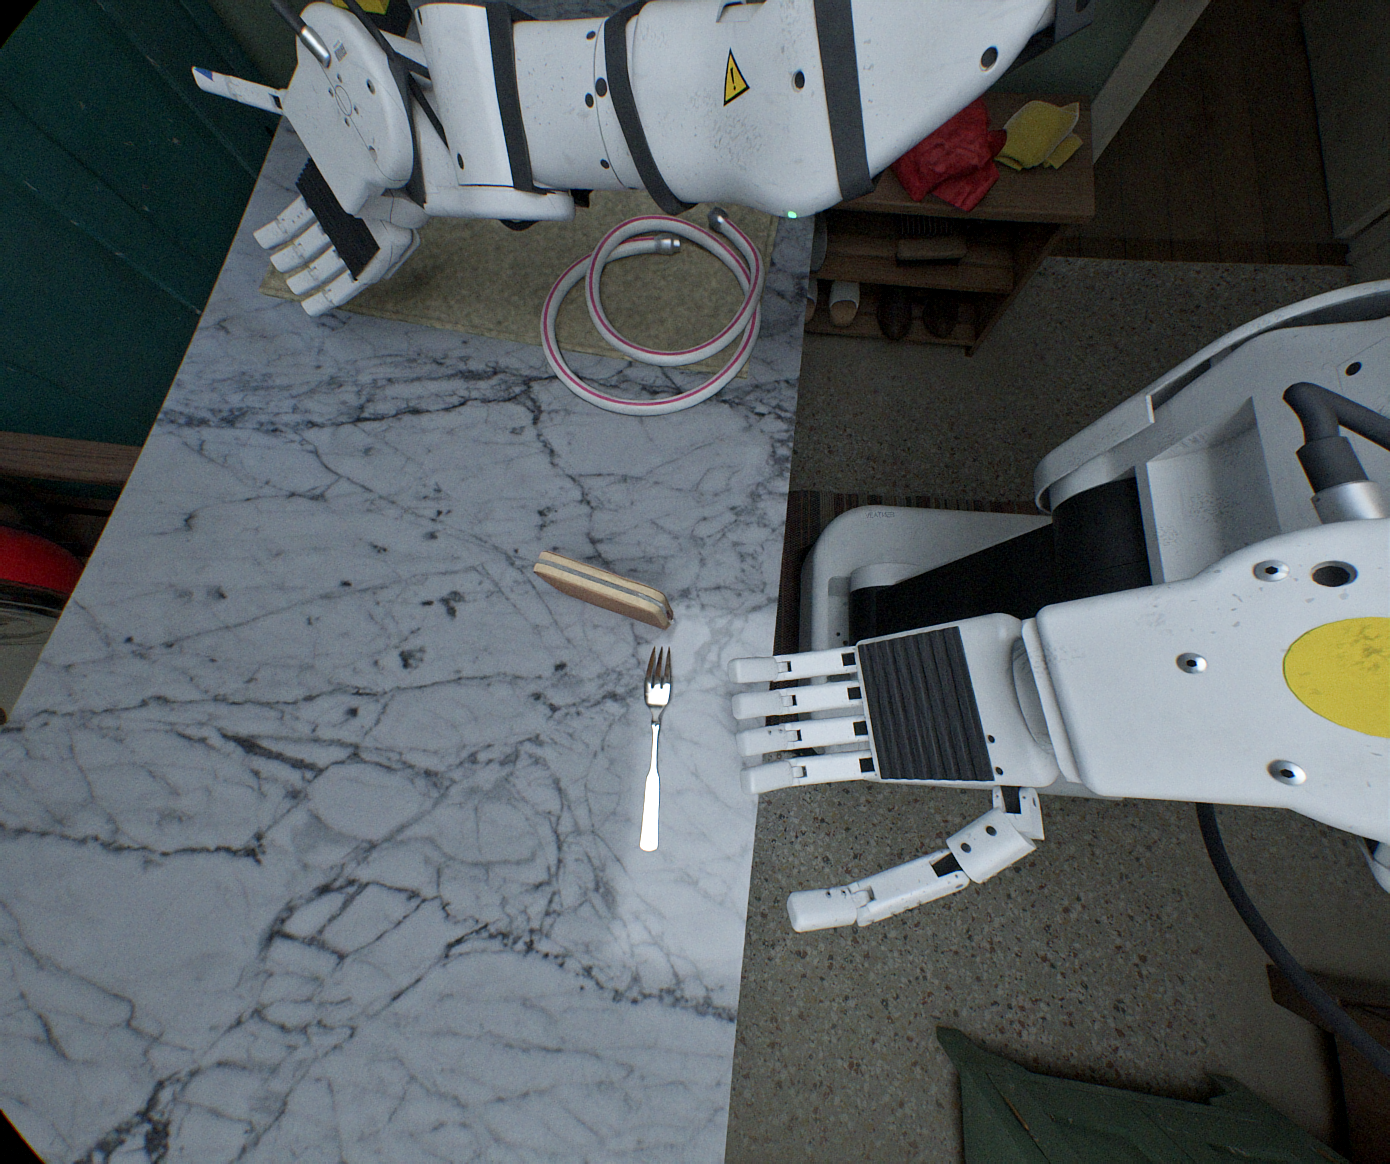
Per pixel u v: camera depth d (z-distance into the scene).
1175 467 0.362
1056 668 0.177
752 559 0.552
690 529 0.560
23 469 0.679
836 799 1.183
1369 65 1.553
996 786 0.235
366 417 0.591
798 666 0.296
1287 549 0.142
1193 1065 1.069
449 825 0.484
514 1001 0.450
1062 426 1.429
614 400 0.580
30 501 0.774
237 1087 0.437
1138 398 0.369
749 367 0.611
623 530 0.559
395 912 0.466
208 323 0.620
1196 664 0.150
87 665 0.520
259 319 0.622
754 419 0.594
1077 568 0.426
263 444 0.582
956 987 1.093
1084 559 0.420
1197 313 1.521
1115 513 0.404
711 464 0.579
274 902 0.469
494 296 0.630
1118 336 1.502
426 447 0.583
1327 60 1.681
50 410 0.958
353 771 0.496
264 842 0.481
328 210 0.451
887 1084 1.052
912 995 1.089
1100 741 0.166
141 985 0.455
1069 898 1.137
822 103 0.250
